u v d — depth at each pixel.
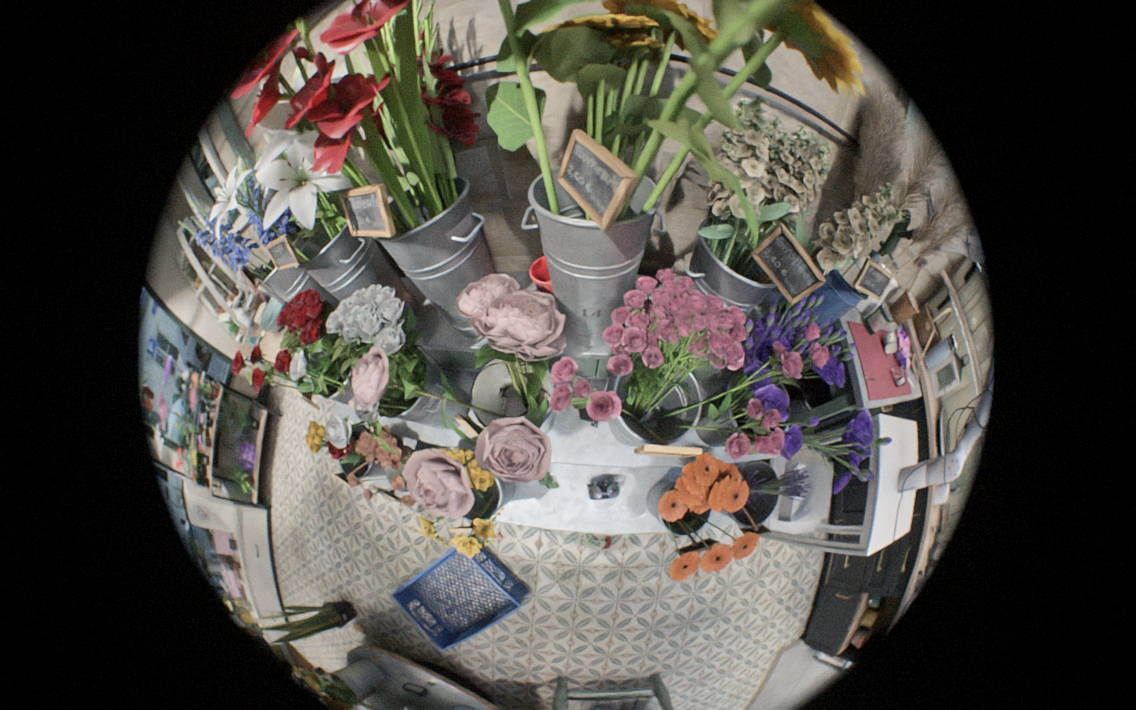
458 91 0.249
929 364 0.307
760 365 0.423
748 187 0.223
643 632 0.729
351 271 0.466
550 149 0.456
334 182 0.208
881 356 0.434
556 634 0.758
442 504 0.275
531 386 0.540
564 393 0.390
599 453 0.769
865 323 0.483
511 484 0.886
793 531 0.756
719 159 0.321
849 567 0.429
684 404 0.592
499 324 0.418
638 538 0.984
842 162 0.256
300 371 0.349
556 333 0.434
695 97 0.294
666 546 0.950
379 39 0.065
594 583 0.894
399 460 0.690
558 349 0.475
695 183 0.482
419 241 0.364
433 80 0.209
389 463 0.645
